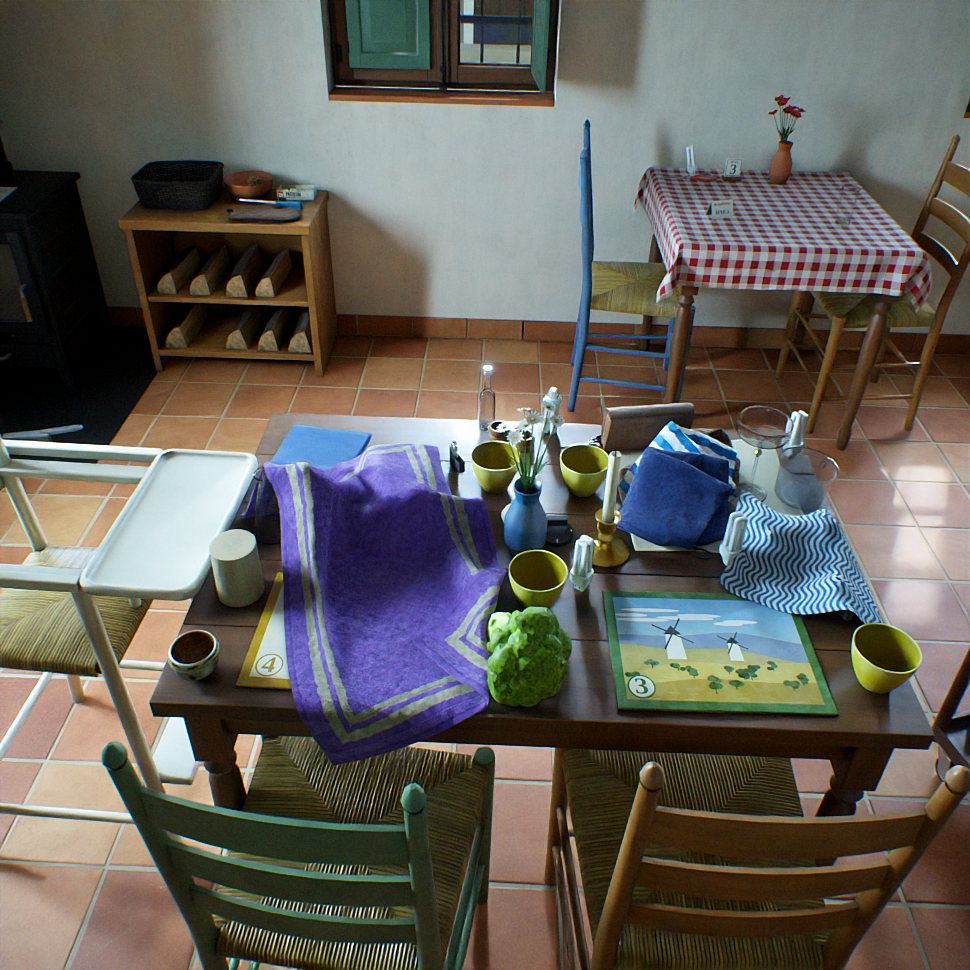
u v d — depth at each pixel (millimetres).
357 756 1312
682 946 1319
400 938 1183
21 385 3485
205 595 1470
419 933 1156
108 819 1794
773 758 1589
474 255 3663
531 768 2105
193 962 1736
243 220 3222
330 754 1315
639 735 1289
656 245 3489
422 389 3528
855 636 1330
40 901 1826
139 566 1480
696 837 1034
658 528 1576
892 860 1104
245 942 1314
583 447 1724
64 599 1718
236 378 3569
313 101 3338
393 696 1294
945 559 2743
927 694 2308
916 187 3434
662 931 1332
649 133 3358
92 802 2013
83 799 2018
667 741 1369
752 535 1563
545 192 3501
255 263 3580
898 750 2165
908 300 3167
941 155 3361
